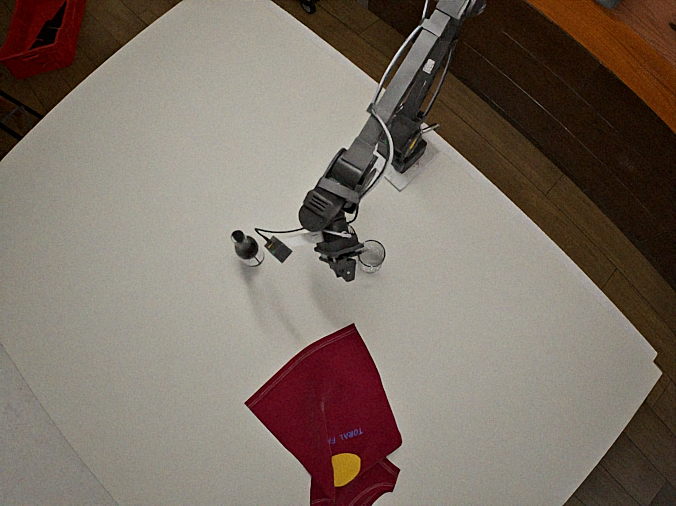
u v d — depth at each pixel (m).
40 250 1.226
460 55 2.058
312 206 0.840
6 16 2.398
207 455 1.100
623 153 1.676
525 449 1.097
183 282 1.204
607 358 1.148
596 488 1.759
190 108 1.325
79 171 1.282
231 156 1.286
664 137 1.435
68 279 1.206
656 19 1.128
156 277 1.207
